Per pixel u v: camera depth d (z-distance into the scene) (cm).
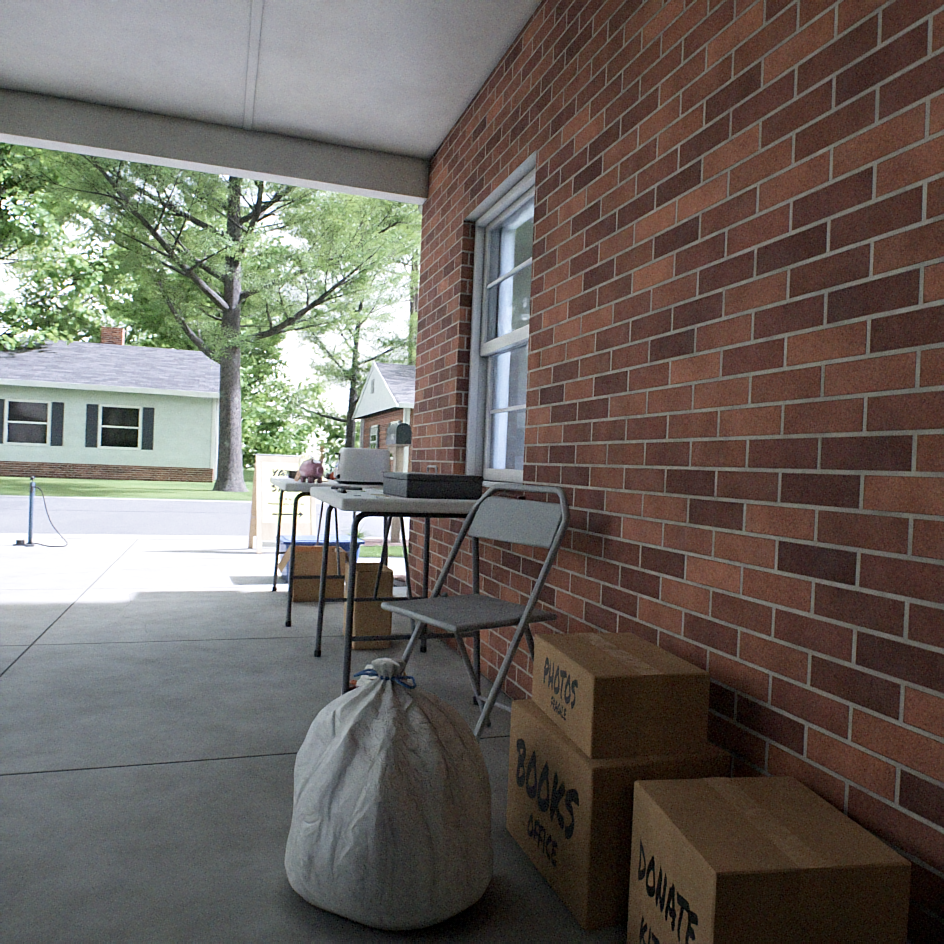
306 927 136.0
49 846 159.5
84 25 301.1
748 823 118.0
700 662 170.6
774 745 146.9
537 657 173.9
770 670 148.9
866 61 131.1
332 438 3658.4
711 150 173.5
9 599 417.6
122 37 309.1
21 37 311.3
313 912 140.7
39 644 324.7
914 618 118.3
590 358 227.8
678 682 146.0
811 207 142.8
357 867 128.0
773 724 147.5
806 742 139.0
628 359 206.3
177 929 133.6
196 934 132.5
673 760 143.5
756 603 153.6
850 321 132.9
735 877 103.2
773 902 104.1
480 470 361.2
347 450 386.9
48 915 135.6
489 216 341.8
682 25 186.5
